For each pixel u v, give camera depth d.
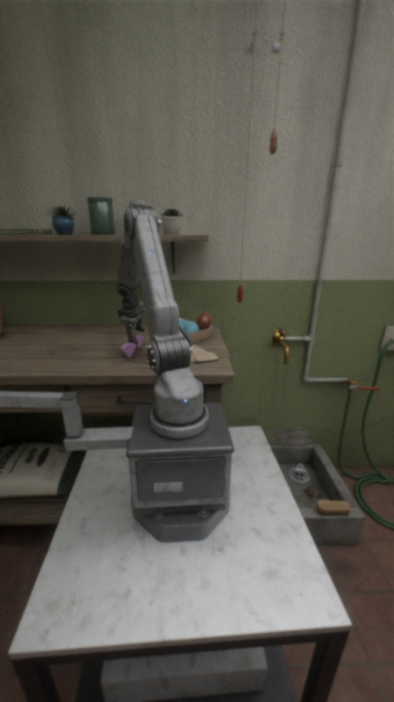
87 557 0.580
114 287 1.338
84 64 1.052
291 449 1.626
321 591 0.524
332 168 1.177
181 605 0.505
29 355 1.035
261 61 1.055
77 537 0.618
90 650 0.458
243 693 0.717
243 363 1.481
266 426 1.619
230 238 1.268
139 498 0.586
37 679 0.477
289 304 1.375
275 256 1.297
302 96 1.092
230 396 1.549
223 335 1.426
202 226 1.249
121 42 1.032
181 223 1.244
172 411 0.569
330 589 0.527
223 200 1.215
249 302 1.369
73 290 1.341
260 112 1.109
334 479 1.408
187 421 0.579
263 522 0.650
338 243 1.280
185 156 1.157
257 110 1.106
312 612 0.495
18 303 1.359
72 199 1.207
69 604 0.506
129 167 1.168
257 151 1.154
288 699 0.708
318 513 1.237
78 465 1.376
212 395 0.949
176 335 0.615
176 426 0.574
